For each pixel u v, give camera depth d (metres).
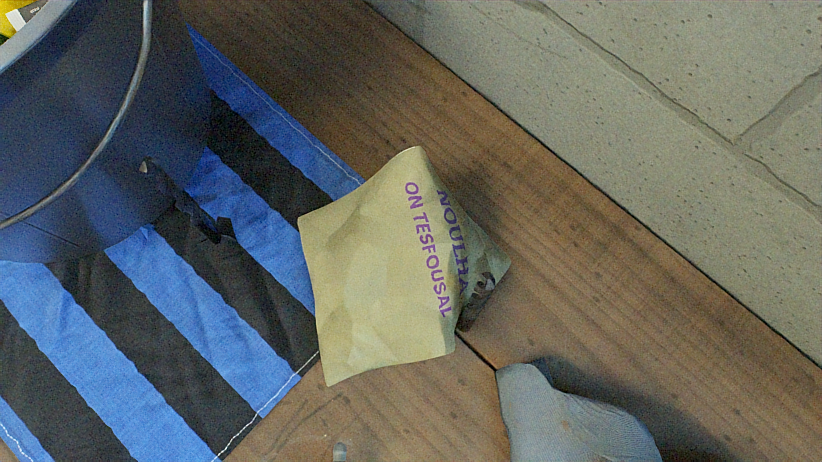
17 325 0.423
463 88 0.492
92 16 0.278
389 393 0.413
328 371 0.404
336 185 0.462
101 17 0.285
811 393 0.417
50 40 0.252
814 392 0.417
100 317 0.425
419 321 0.361
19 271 0.435
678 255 0.449
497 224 0.454
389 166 0.382
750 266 0.408
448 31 0.469
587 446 0.336
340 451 0.372
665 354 0.424
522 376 0.386
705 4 0.286
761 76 0.293
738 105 0.316
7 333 0.421
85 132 0.319
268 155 0.469
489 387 0.415
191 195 0.456
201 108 0.444
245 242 0.445
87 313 0.426
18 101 0.269
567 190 0.464
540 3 0.369
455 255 0.375
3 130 0.275
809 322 0.406
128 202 0.402
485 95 0.499
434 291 0.362
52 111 0.289
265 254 0.443
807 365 0.423
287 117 0.480
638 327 0.430
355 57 0.500
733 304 0.437
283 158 0.468
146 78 0.344
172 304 0.430
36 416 0.403
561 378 0.418
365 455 0.400
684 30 0.306
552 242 0.450
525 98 0.459
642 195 0.440
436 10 0.459
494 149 0.475
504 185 0.465
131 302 0.429
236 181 0.461
